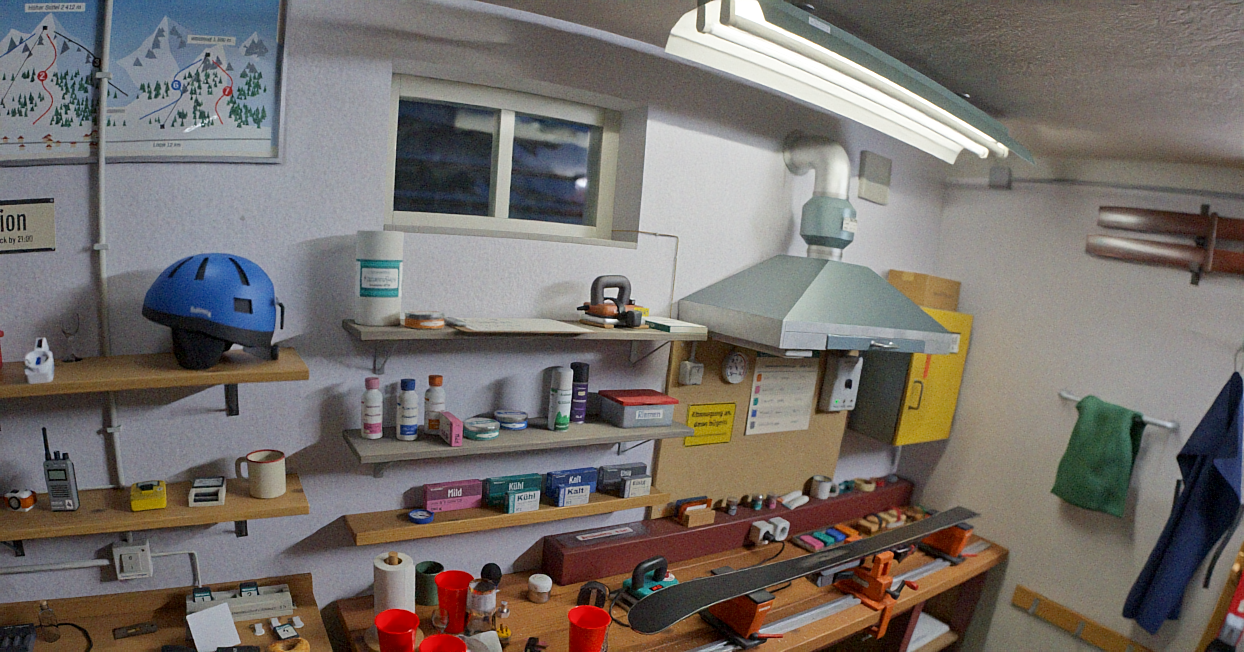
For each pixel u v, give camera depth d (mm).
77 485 1253
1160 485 1547
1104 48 868
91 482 1266
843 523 2271
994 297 2078
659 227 1684
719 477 2039
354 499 1551
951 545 1939
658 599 1426
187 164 1167
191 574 1426
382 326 1318
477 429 1456
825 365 2118
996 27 951
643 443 1754
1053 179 1770
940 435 2253
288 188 1270
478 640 1385
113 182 1113
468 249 1482
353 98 1264
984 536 2184
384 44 1251
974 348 2183
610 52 1468
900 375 2070
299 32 1171
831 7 1074
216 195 1212
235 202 1233
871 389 2191
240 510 1241
